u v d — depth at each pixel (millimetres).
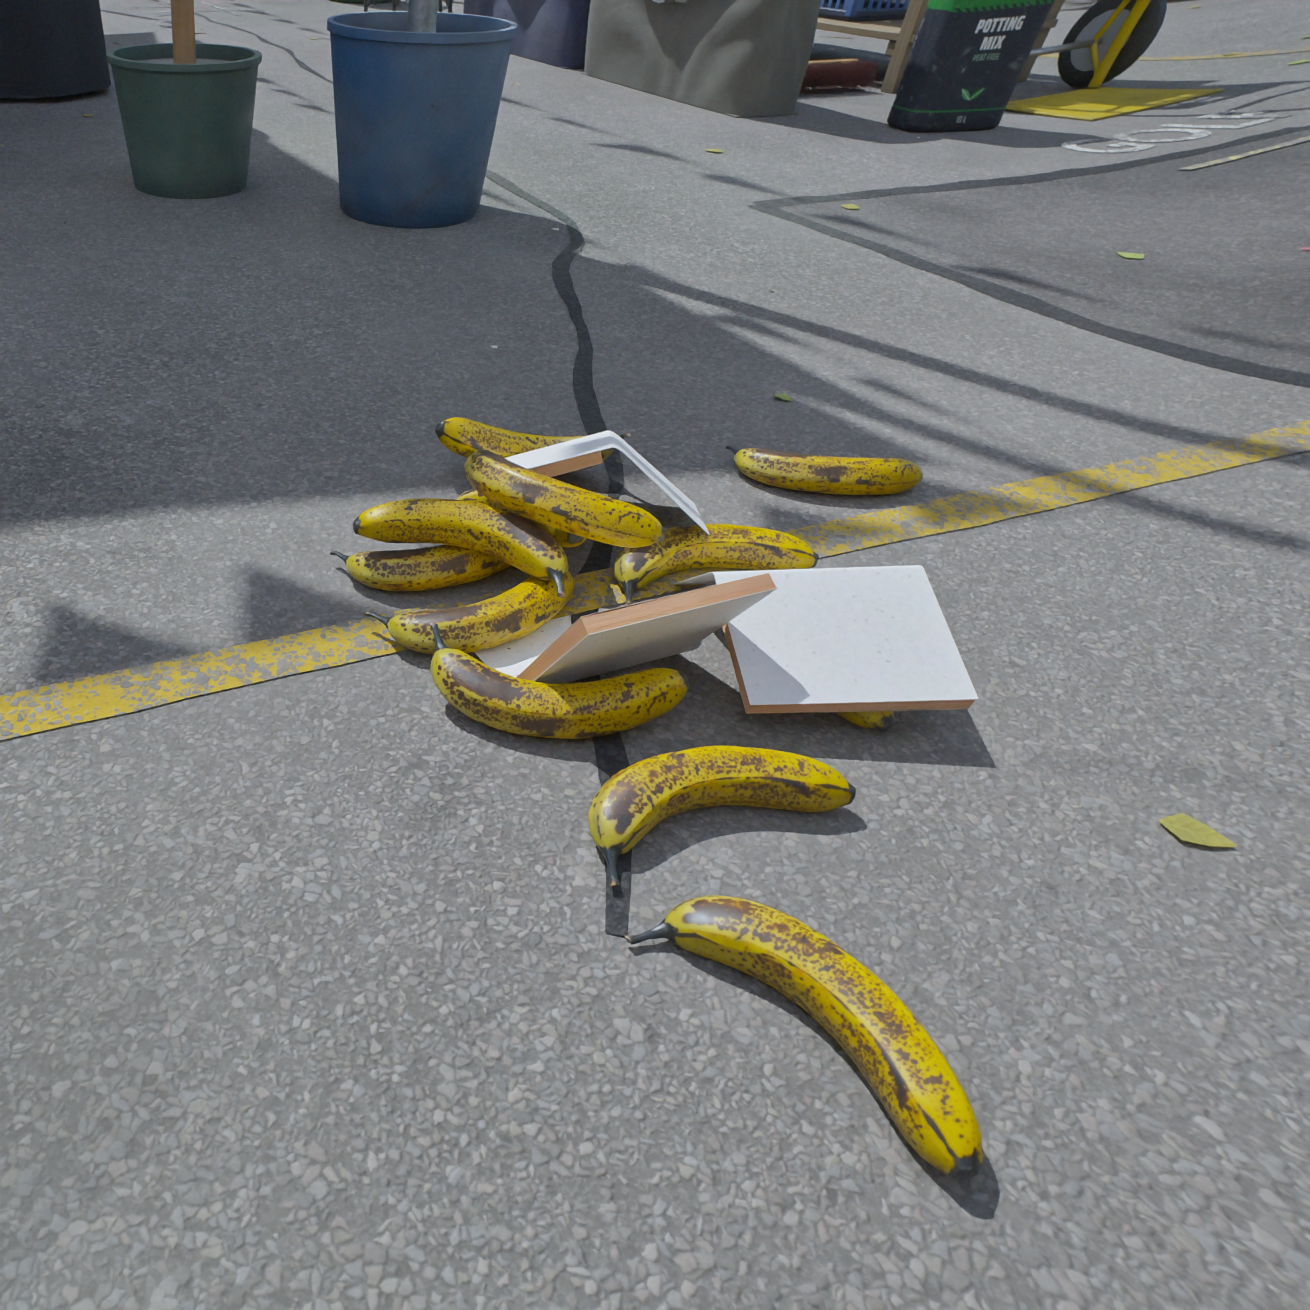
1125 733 737
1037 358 1321
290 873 616
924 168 2192
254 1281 439
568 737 704
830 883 621
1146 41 2834
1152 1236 468
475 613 778
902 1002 518
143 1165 477
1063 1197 477
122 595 851
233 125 1824
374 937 581
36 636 803
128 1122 493
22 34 2491
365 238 1698
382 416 1148
